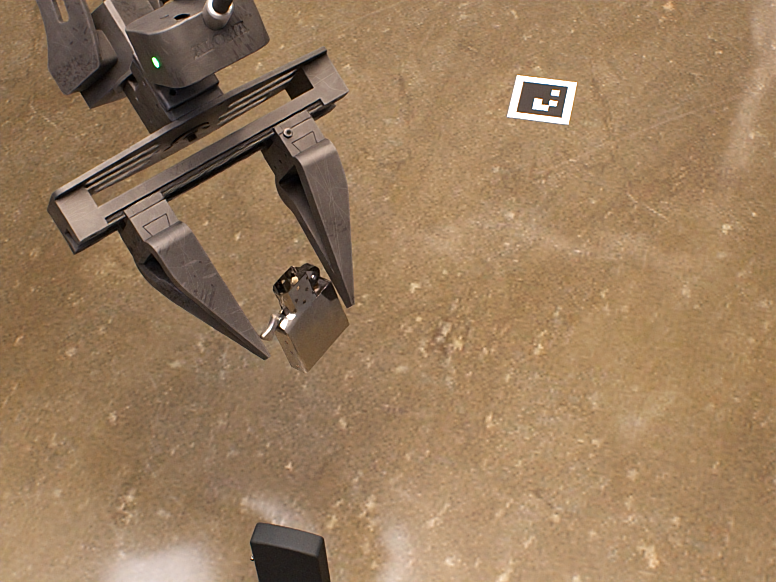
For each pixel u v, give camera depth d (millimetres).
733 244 922
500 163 977
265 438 842
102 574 790
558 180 964
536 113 1006
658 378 857
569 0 1082
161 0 630
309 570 743
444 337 884
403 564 786
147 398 864
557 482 815
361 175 975
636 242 926
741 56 1035
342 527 802
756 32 1050
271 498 816
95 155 998
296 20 1081
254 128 662
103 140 1007
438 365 870
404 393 858
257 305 906
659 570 777
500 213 947
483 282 910
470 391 857
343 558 790
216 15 553
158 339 892
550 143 987
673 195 951
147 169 987
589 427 837
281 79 676
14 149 1005
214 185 975
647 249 922
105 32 658
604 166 971
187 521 809
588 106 1008
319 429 844
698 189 954
